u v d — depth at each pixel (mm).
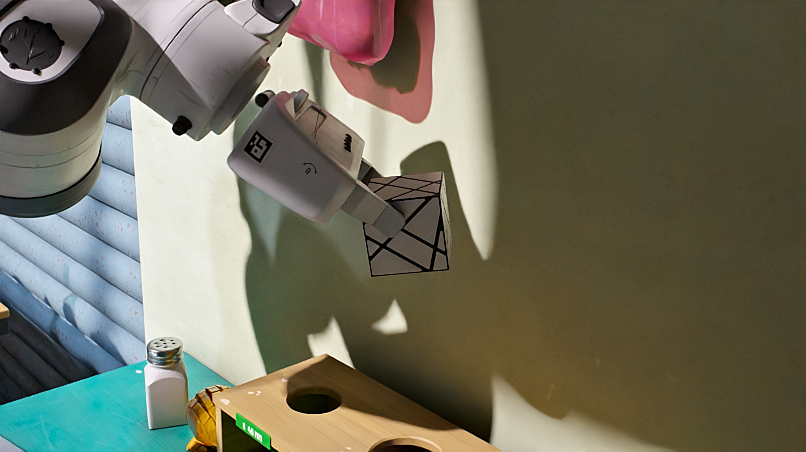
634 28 538
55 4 474
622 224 573
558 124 596
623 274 580
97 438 890
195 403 840
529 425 673
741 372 529
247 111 890
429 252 570
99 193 1395
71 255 1547
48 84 459
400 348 776
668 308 559
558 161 602
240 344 997
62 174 532
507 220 649
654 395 580
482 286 682
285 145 480
